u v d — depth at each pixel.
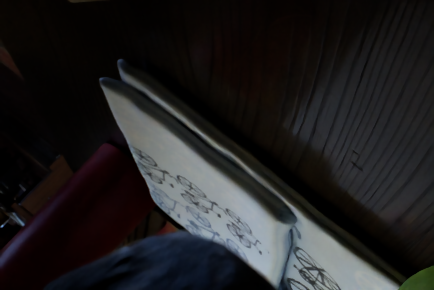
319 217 0.385
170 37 0.344
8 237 11.475
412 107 0.255
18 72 5.111
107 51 0.419
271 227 0.405
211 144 0.389
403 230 0.347
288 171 0.384
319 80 0.283
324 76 0.278
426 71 0.232
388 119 0.272
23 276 0.556
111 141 0.590
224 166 0.389
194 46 0.334
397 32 0.226
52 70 0.532
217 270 0.069
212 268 0.069
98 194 0.576
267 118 0.346
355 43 0.246
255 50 0.298
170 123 0.392
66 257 0.566
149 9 0.334
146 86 0.388
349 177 0.339
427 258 0.356
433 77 0.233
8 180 8.383
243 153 0.386
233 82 0.338
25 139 7.338
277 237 0.422
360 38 0.242
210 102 0.377
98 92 0.499
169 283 0.067
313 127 0.321
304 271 0.494
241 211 0.431
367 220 0.367
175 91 0.398
